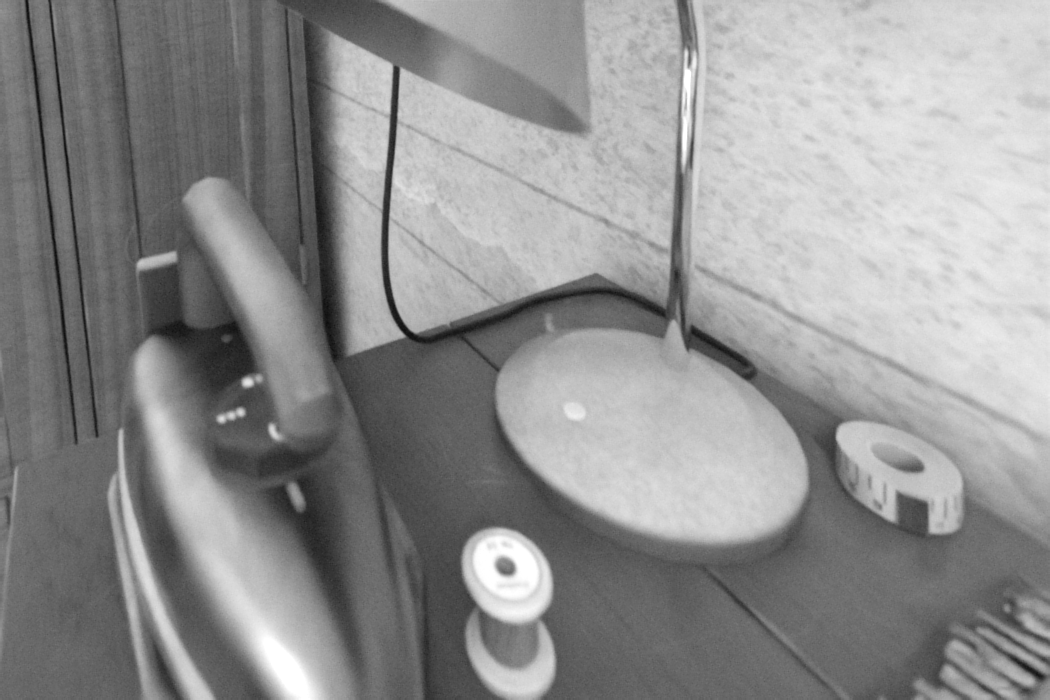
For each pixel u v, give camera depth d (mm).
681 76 333
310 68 1073
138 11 831
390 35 341
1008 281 282
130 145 839
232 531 210
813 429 330
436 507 300
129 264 842
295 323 199
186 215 291
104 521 304
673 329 338
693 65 327
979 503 286
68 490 323
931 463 287
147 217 853
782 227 369
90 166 816
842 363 347
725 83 393
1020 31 271
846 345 344
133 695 234
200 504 222
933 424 313
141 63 837
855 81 328
